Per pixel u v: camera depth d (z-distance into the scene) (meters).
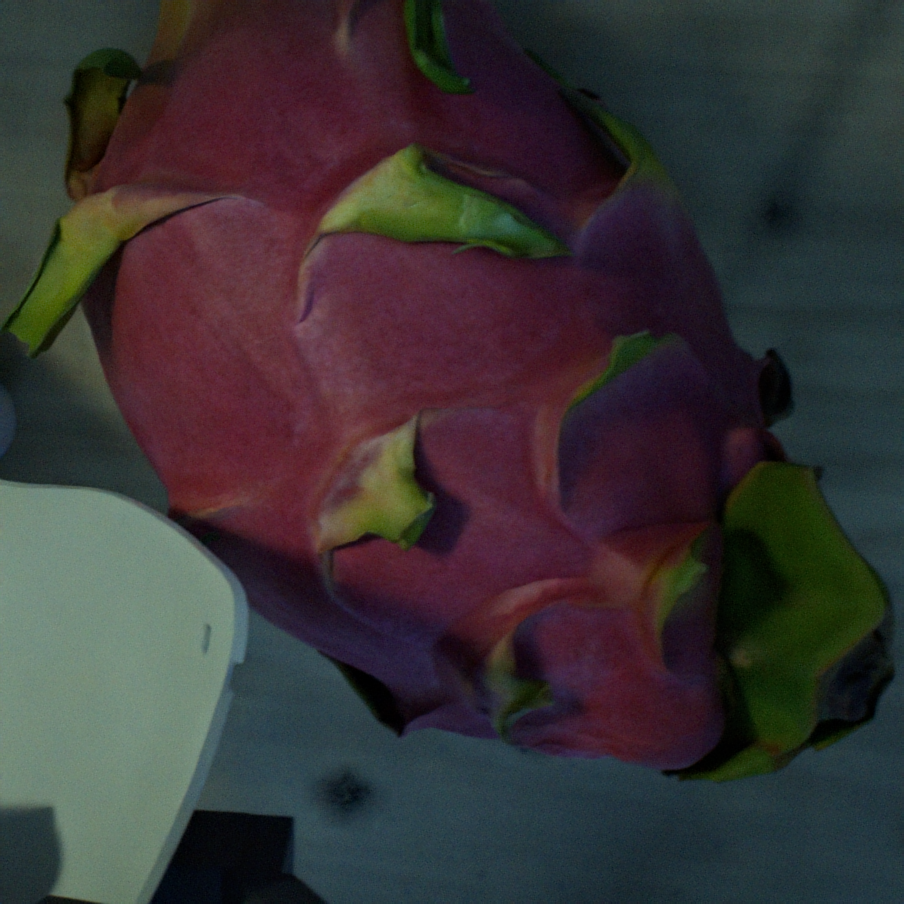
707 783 0.312
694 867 0.314
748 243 0.299
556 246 0.232
